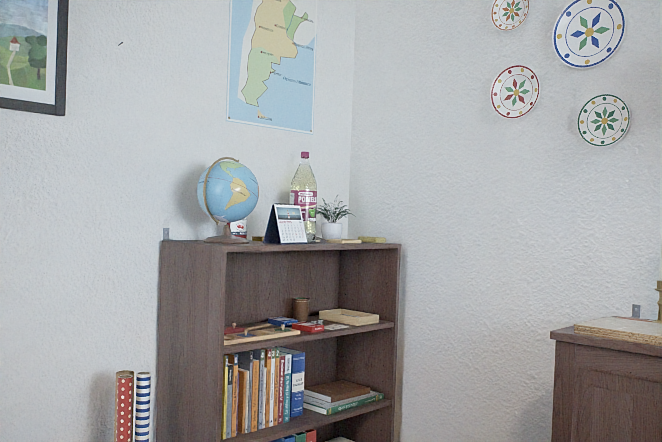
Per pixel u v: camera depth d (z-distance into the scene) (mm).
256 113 2452
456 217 2478
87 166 1985
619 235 2071
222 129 2344
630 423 1601
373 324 2491
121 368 2092
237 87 2383
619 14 2061
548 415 2224
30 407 1887
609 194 2093
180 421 2073
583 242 2149
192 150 2256
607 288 2095
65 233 1943
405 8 2649
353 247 2362
